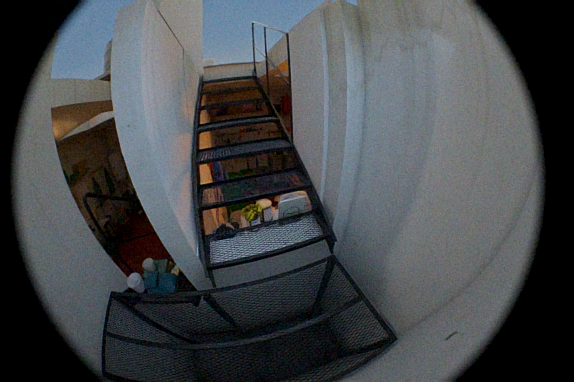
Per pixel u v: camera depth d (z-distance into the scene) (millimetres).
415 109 432
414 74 376
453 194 341
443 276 347
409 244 547
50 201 244
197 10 1149
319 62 695
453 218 340
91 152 2221
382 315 669
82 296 271
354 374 289
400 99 482
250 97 3986
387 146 618
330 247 947
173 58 675
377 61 510
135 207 3723
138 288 731
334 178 885
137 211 3766
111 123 2579
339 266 867
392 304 607
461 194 308
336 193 891
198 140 1262
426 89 355
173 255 698
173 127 746
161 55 493
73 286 238
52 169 274
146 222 3356
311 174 1085
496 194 168
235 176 3455
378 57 495
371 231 799
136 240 2749
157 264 1099
